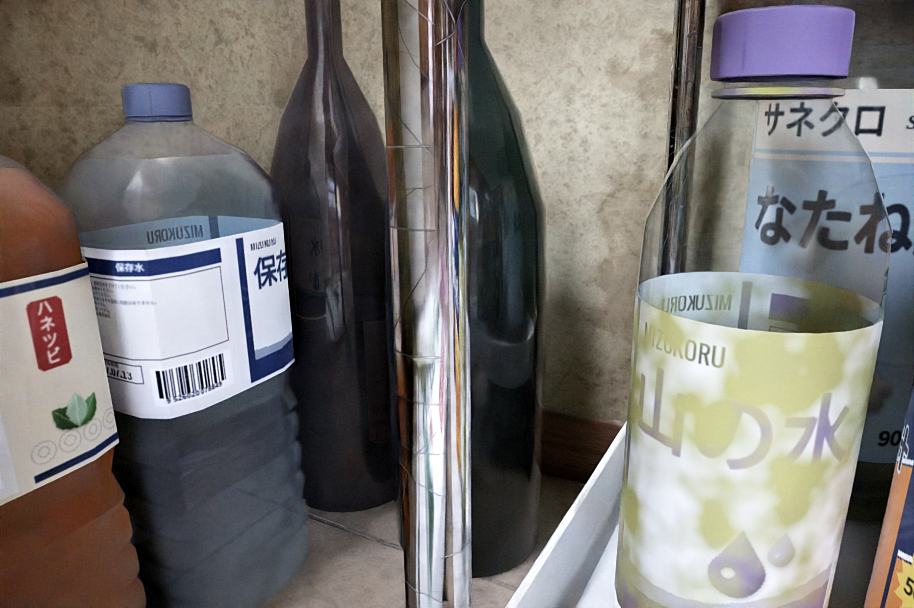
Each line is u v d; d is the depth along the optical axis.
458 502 0.151
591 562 0.275
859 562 0.271
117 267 0.297
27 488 0.252
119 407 0.325
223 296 0.331
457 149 0.129
